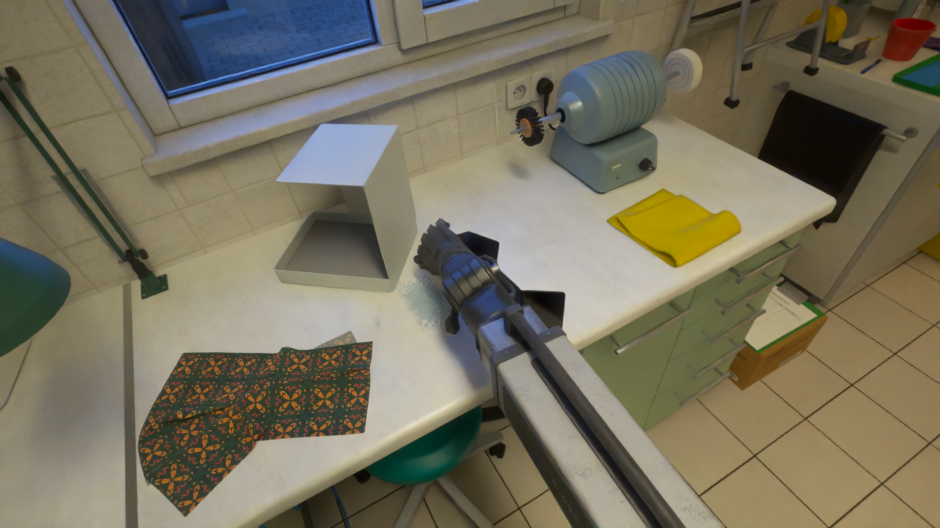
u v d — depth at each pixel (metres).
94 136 0.833
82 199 0.847
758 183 1.085
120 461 0.728
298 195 1.089
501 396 0.563
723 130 1.767
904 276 1.998
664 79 1.019
